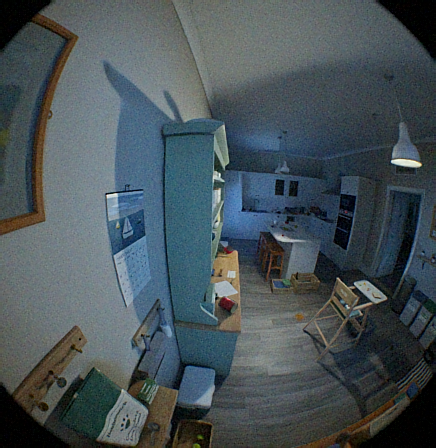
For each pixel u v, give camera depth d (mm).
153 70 486
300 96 1521
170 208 777
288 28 529
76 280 276
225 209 5053
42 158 167
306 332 1548
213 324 912
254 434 422
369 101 1017
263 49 846
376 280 2247
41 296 168
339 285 1276
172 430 457
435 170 740
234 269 1658
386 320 1192
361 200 2572
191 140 698
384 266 2280
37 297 158
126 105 401
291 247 2600
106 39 190
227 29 653
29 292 141
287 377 986
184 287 868
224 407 740
